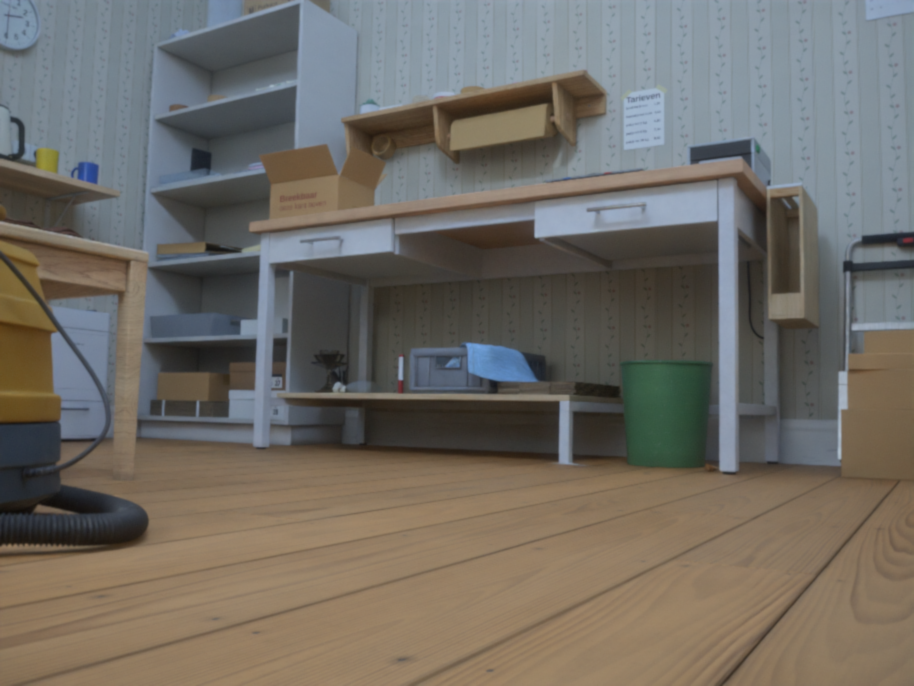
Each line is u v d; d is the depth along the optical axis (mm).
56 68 3466
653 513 1268
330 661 495
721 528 1111
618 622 601
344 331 3579
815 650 534
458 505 1328
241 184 3638
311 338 3394
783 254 2549
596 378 3029
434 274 3333
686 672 486
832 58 2699
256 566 785
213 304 4007
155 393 3802
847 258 2602
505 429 3184
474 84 3388
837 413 2614
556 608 641
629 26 3066
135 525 885
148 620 578
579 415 3047
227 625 570
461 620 599
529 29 3278
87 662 479
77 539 825
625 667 494
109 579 709
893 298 2558
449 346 3353
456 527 1077
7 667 465
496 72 3339
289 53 3882
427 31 3526
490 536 1006
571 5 3193
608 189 2329
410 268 3126
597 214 2355
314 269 3207
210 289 4025
